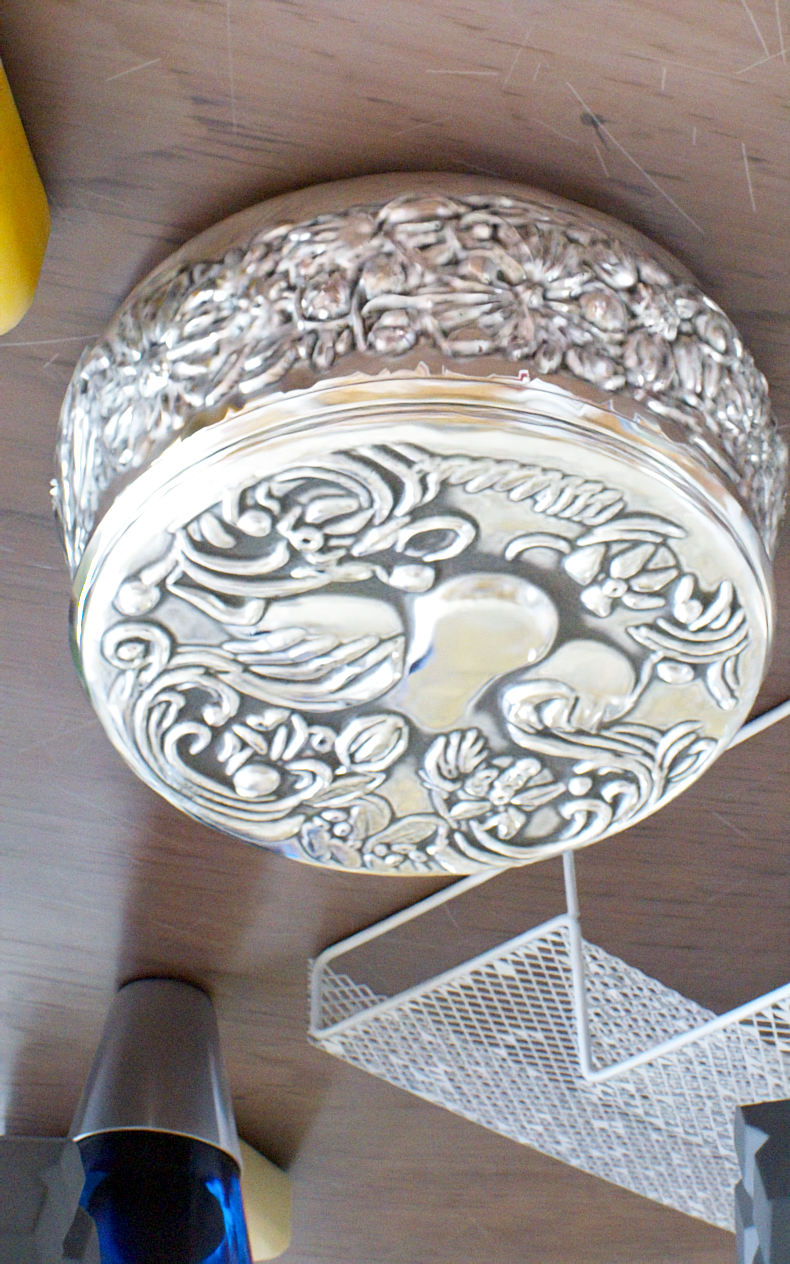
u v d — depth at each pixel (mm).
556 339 283
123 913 446
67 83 298
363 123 305
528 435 269
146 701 301
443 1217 571
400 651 292
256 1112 517
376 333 278
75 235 317
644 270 301
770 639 305
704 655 299
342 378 273
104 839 425
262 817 321
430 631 287
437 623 286
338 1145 532
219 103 302
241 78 299
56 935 452
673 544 283
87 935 452
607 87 302
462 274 286
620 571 284
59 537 323
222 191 312
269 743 309
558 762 316
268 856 430
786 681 397
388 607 288
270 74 299
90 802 416
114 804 416
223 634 292
